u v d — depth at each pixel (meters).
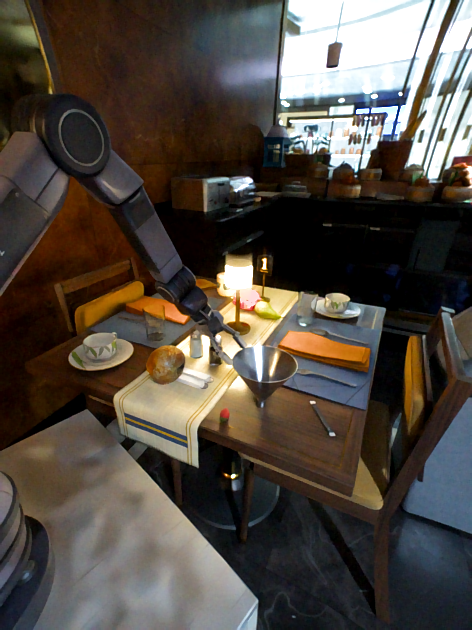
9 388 1.513
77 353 1.002
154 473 1.548
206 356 1.017
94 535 0.598
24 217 0.385
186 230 2.080
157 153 2.047
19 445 0.773
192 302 0.643
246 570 1.208
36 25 1.342
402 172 2.833
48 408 1.721
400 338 2.689
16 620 0.474
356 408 0.823
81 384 0.900
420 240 2.696
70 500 0.655
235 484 1.443
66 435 0.798
